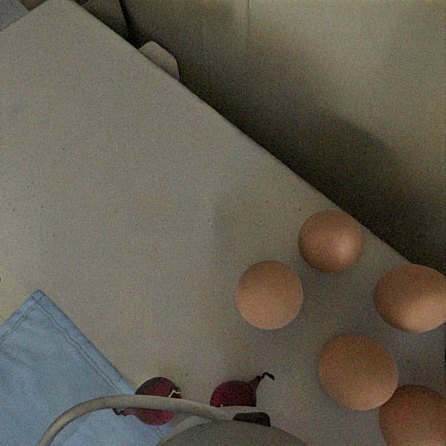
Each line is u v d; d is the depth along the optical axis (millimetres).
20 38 371
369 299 262
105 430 236
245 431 105
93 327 261
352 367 198
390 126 318
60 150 318
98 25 374
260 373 246
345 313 259
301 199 292
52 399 244
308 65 339
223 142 315
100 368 250
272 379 243
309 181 493
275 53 360
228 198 295
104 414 239
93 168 310
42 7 386
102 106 334
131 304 266
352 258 231
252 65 402
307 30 309
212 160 309
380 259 272
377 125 329
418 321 213
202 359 251
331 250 224
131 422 237
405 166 340
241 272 272
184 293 268
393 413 200
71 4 388
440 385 239
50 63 356
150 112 329
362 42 278
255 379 237
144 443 232
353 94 324
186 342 255
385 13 247
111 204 297
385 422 204
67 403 243
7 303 269
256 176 302
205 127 321
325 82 338
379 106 311
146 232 287
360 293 263
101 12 483
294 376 245
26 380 249
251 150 311
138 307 266
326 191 479
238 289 232
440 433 181
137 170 308
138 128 324
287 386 243
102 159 313
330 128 381
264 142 507
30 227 292
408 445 188
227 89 479
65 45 364
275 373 246
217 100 521
